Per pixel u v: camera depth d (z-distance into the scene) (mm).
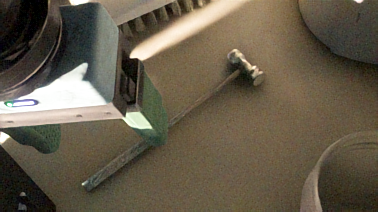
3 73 248
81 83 272
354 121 447
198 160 446
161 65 501
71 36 282
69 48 279
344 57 481
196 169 442
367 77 467
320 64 480
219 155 446
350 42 461
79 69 273
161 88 488
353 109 453
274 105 464
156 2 497
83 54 276
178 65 498
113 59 298
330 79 471
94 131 473
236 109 467
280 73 480
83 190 445
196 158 447
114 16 489
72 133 475
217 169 440
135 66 326
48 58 269
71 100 289
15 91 267
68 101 290
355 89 463
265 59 490
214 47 504
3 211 349
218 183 433
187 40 512
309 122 452
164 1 500
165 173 444
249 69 470
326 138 442
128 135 467
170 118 470
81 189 446
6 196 354
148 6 496
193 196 430
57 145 409
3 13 240
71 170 456
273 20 512
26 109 300
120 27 525
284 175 430
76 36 281
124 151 450
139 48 514
